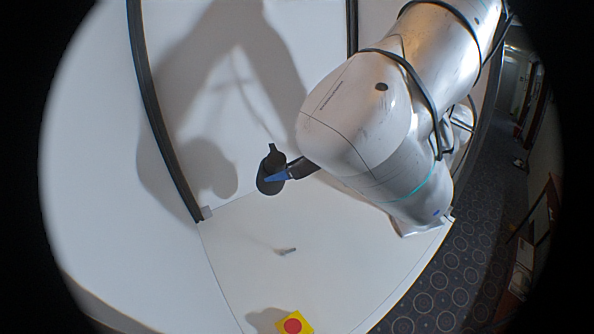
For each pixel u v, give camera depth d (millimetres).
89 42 106
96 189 110
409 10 127
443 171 164
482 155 2278
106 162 143
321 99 147
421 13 114
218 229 664
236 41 520
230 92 594
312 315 409
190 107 535
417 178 140
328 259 553
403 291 432
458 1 95
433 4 107
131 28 289
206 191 698
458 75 108
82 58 96
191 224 571
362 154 115
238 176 760
